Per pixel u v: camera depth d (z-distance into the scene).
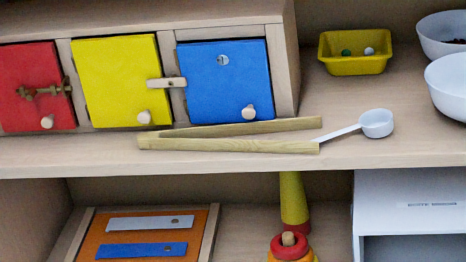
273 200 1.426
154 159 0.978
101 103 1.014
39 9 1.055
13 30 0.994
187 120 1.030
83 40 0.964
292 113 1.005
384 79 1.098
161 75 0.981
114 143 1.026
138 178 1.431
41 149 1.036
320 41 1.145
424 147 0.930
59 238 1.404
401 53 1.167
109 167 0.986
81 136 1.054
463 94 1.008
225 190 1.424
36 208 1.323
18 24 1.012
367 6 1.171
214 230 1.341
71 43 0.963
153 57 0.963
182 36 0.956
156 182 1.432
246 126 0.996
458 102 0.910
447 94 0.912
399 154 0.924
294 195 1.277
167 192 1.443
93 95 1.008
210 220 1.365
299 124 0.994
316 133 0.988
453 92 1.008
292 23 1.028
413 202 1.058
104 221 1.407
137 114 1.018
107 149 1.015
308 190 1.402
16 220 1.245
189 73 0.971
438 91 0.924
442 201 1.052
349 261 1.258
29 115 1.040
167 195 1.448
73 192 1.471
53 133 1.070
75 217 1.458
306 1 1.178
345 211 1.378
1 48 0.980
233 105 0.993
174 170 0.976
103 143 1.030
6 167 1.007
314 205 1.404
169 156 0.980
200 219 1.380
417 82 1.079
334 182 1.384
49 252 1.368
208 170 0.970
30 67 0.992
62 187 1.440
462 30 1.143
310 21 1.198
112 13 0.999
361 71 1.107
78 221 1.445
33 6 1.071
